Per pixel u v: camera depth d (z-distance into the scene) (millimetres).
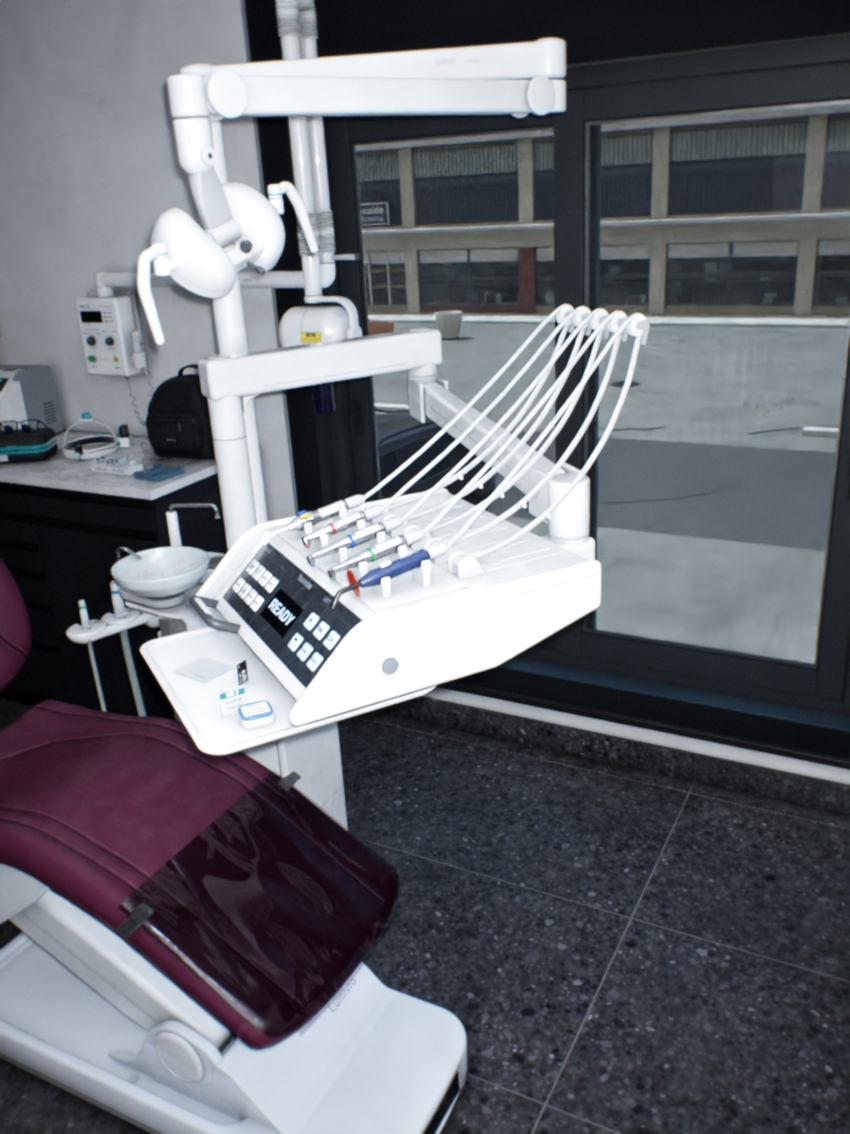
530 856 2746
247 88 1703
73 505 3159
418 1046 2030
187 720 1383
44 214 3492
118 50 3113
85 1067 2027
